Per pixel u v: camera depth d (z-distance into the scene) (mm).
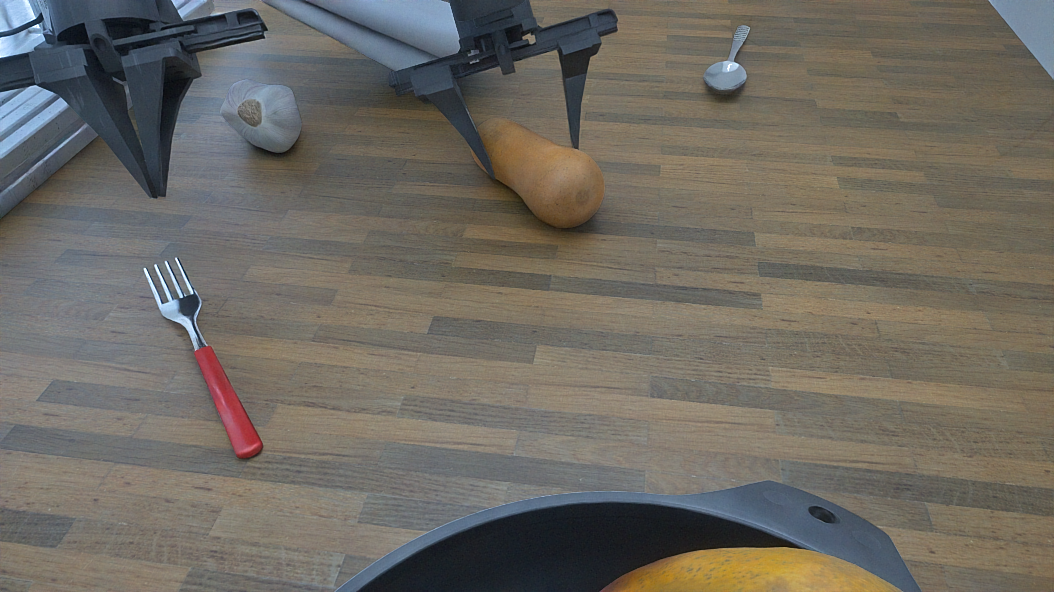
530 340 498
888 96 753
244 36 476
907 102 743
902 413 448
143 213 612
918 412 449
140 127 458
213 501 407
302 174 655
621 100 752
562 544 345
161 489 413
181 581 373
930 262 555
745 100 750
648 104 745
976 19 899
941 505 401
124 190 638
